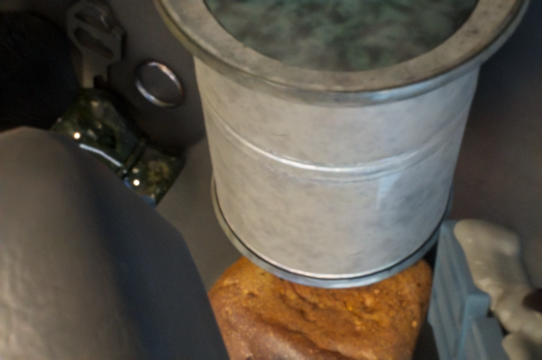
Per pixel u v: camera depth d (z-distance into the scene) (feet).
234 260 1.996
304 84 1.093
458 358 0.659
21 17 1.764
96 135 1.748
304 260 1.402
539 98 1.452
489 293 0.649
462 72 1.109
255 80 1.099
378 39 1.156
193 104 1.775
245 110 1.209
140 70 1.781
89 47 1.785
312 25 1.166
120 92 1.840
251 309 1.593
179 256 0.187
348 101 1.094
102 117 1.755
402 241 1.398
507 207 1.605
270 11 1.177
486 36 1.144
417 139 1.230
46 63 1.724
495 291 0.648
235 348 1.593
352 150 1.211
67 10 1.749
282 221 1.346
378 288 1.650
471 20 1.159
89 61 1.805
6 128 1.747
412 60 1.135
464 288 0.655
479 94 1.495
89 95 1.770
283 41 1.157
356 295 1.634
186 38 1.125
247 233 1.424
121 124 1.774
